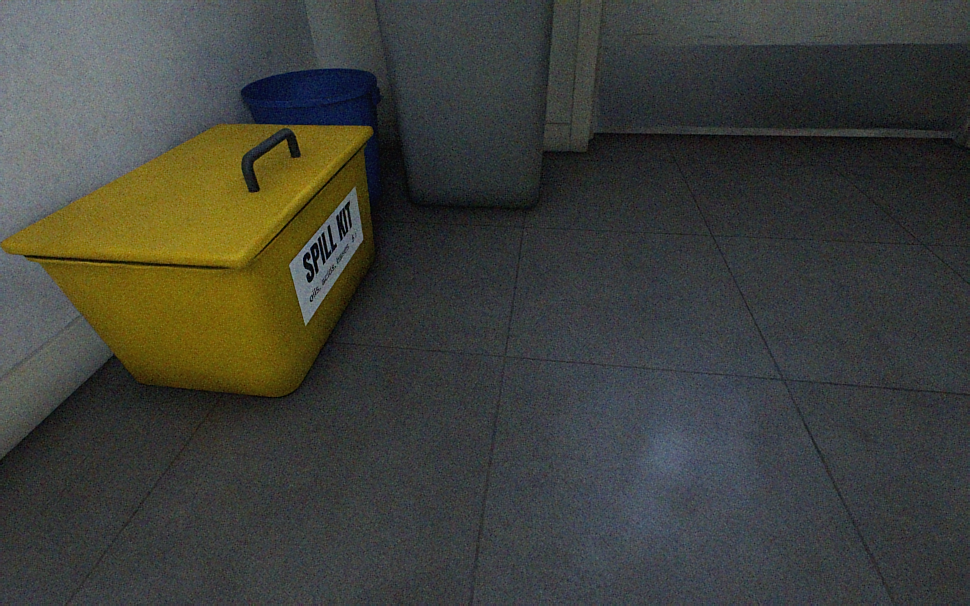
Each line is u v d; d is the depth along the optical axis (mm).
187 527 435
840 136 1185
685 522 423
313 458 489
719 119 1174
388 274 757
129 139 644
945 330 611
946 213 855
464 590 385
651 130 1214
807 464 465
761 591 377
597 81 1147
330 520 436
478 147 858
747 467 465
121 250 429
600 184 1004
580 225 865
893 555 395
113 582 399
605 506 438
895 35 1024
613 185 998
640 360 586
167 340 513
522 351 606
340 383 572
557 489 453
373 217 918
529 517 432
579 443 493
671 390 546
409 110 835
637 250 790
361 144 657
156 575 402
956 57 1030
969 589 373
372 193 932
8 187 503
